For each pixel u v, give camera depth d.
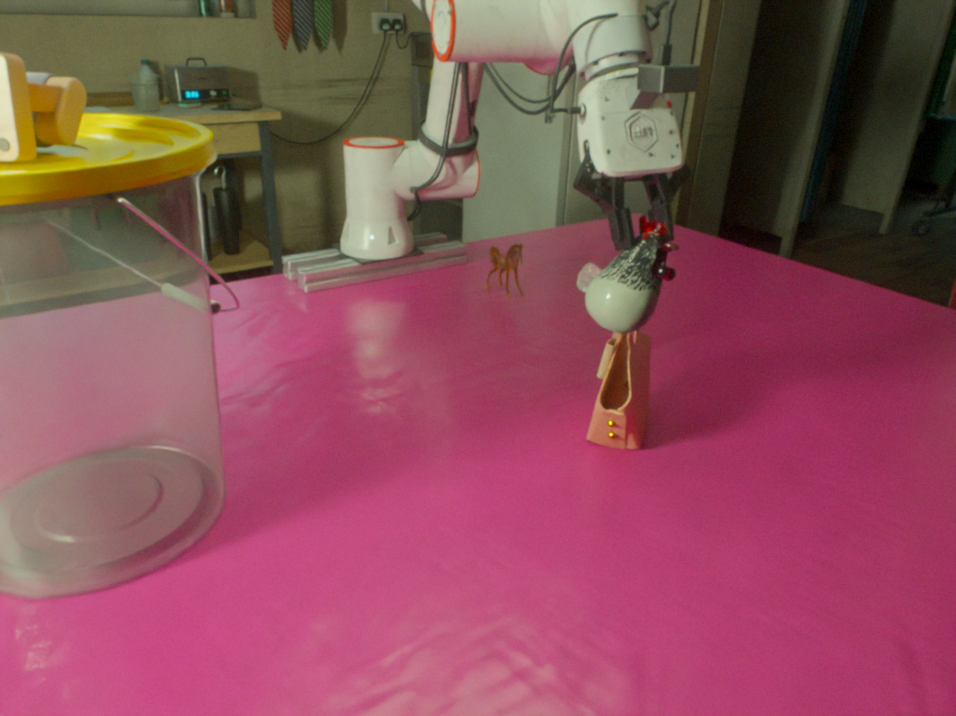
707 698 0.567
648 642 0.617
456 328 1.220
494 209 2.837
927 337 1.235
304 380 1.035
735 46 2.604
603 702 0.562
